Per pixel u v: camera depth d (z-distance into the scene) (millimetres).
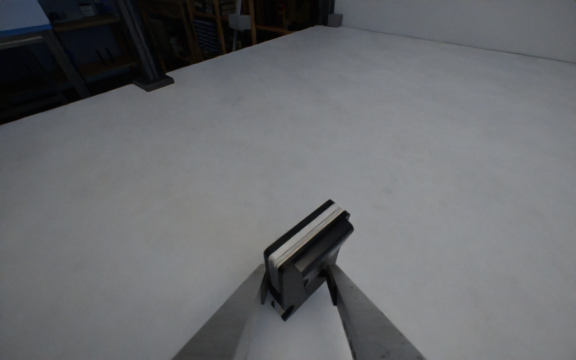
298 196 259
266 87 469
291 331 167
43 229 231
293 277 127
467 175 280
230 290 187
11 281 194
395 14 726
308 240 124
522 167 289
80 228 231
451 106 404
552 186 266
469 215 238
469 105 406
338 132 350
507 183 270
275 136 344
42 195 264
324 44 683
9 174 290
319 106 409
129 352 159
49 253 212
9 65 2229
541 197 254
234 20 1459
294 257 117
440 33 681
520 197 254
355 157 307
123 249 214
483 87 458
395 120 373
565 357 155
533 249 210
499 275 194
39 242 221
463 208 244
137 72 2938
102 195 263
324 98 431
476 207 245
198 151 319
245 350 93
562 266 199
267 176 282
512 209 243
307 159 305
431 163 297
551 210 241
